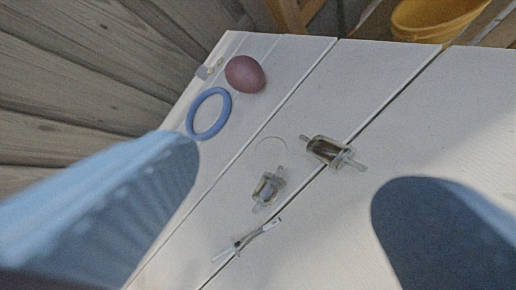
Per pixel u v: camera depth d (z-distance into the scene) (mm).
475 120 112
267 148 209
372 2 737
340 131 162
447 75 127
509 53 112
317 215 151
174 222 274
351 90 168
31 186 431
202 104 346
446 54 132
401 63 149
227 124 272
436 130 121
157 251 286
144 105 463
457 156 111
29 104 356
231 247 188
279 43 258
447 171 112
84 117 426
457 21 303
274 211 178
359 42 180
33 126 360
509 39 336
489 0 283
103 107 411
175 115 409
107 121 462
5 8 272
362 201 134
